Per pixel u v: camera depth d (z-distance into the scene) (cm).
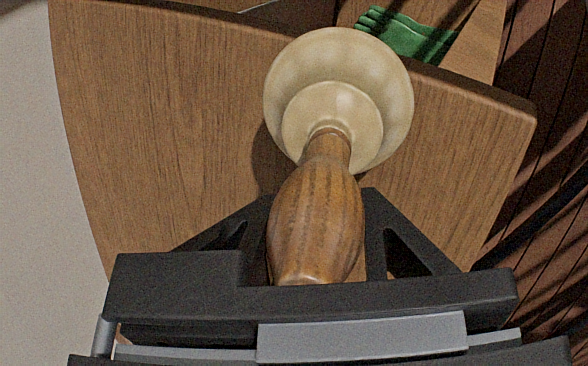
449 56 36.7
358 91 17.3
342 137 15.8
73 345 61.3
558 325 128.4
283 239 9.5
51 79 42.9
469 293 7.6
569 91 91.1
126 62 34.8
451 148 25.3
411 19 82.3
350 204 10.5
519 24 89.6
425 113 24.9
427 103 24.5
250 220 11.8
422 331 7.5
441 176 26.6
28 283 48.8
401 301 7.7
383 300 7.8
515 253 123.8
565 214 108.4
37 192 46.7
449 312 7.7
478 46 41.1
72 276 57.4
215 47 29.6
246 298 8.2
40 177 46.5
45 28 39.0
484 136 23.8
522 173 109.7
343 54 20.0
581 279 115.1
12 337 47.1
